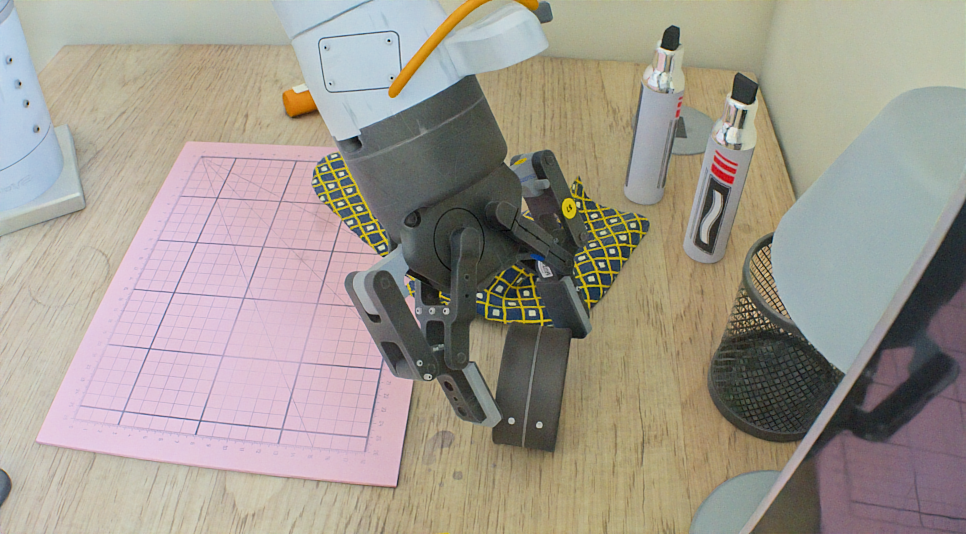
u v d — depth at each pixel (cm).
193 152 65.4
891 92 47.7
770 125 70.8
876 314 23.5
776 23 72.8
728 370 50.6
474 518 43.3
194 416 47.0
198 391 48.3
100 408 47.0
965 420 12.6
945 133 23.2
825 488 18.0
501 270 42.4
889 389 15.7
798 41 66.3
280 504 43.5
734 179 52.7
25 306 53.1
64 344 50.8
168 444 45.5
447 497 44.2
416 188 37.6
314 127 68.6
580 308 46.1
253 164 64.3
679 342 52.6
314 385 49.0
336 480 44.5
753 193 63.8
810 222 26.3
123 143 66.7
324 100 37.3
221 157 64.9
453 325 40.0
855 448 16.8
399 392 48.9
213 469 44.8
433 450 46.4
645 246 59.1
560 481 45.1
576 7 75.0
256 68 75.4
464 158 37.6
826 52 59.5
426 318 41.3
